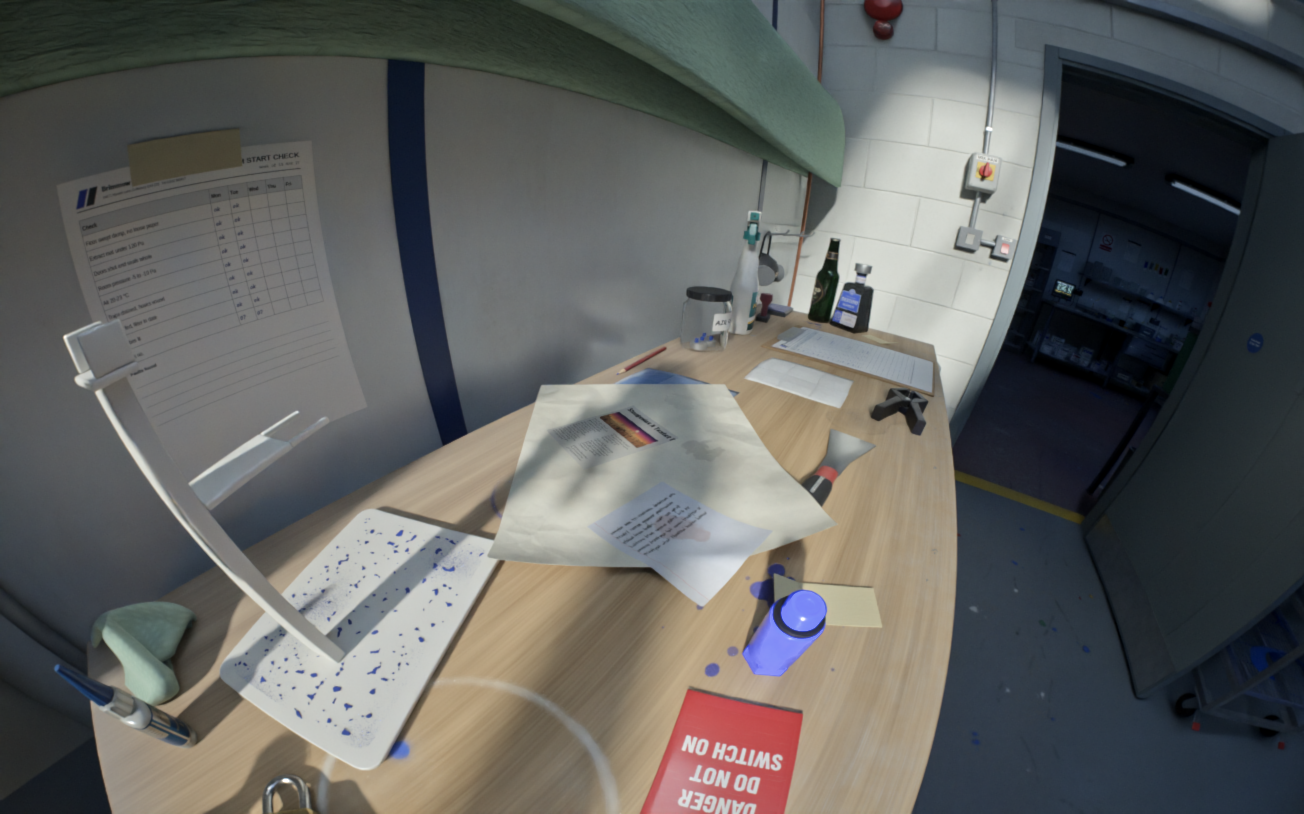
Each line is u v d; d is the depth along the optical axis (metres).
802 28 0.845
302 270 0.276
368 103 0.246
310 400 0.326
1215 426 0.582
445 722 0.162
